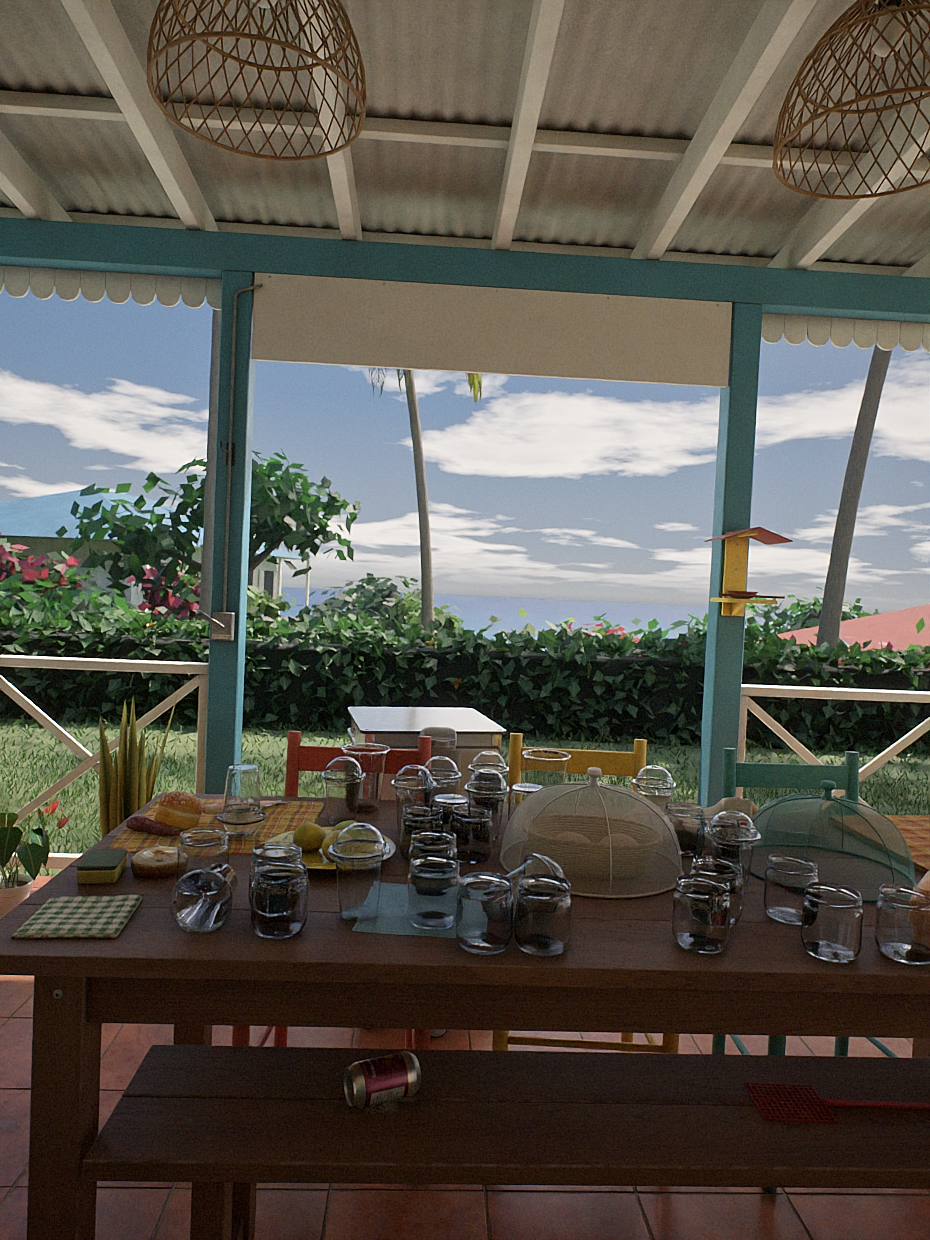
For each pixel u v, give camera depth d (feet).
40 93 8.931
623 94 8.660
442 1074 4.638
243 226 11.505
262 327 10.586
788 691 11.132
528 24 7.722
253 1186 4.703
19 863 10.765
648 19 7.616
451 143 9.280
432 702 24.491
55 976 3.935
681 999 4.126
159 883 4.714
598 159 9.780
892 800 18.014
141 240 10.477
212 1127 4.105
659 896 4.863
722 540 10.945
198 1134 4.048
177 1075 4.518
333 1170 3.892
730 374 10.884
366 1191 5.716
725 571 10.898
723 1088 4.625
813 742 24.511
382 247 10.623
